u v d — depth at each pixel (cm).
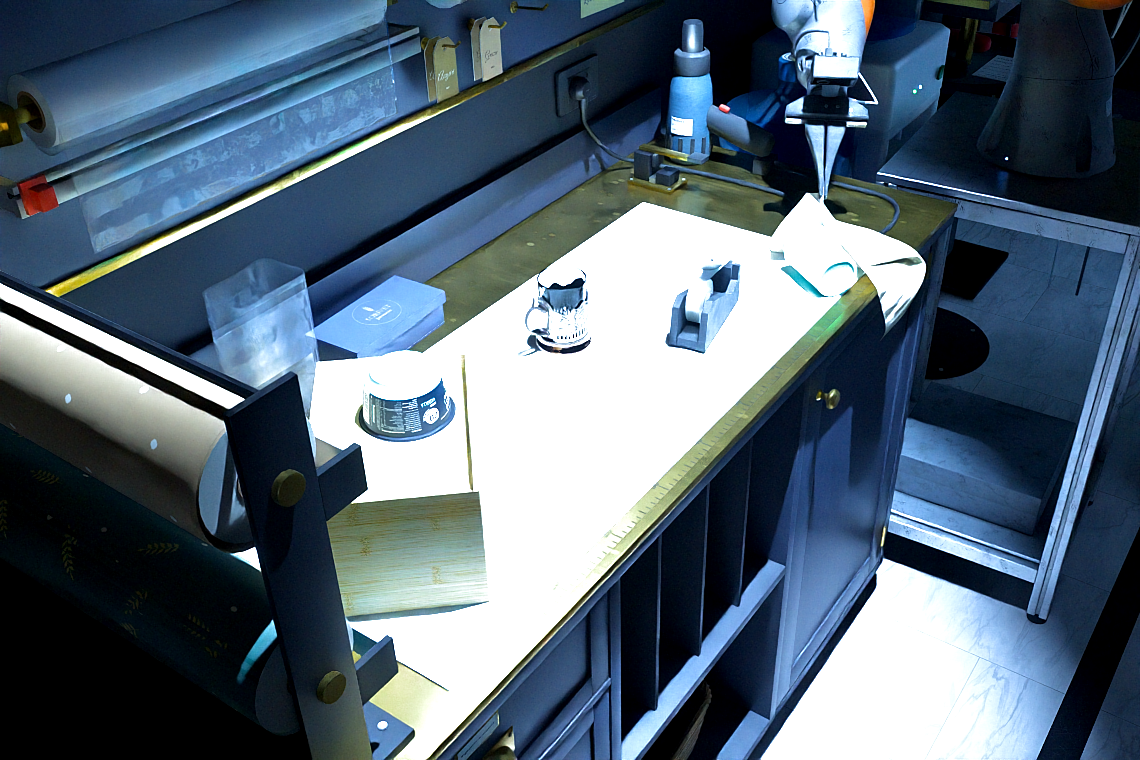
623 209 193.9
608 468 135.7
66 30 115.0
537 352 157.1
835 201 194.3
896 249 174.8
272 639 88.6
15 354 87.2
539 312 154.9
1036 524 236.7
